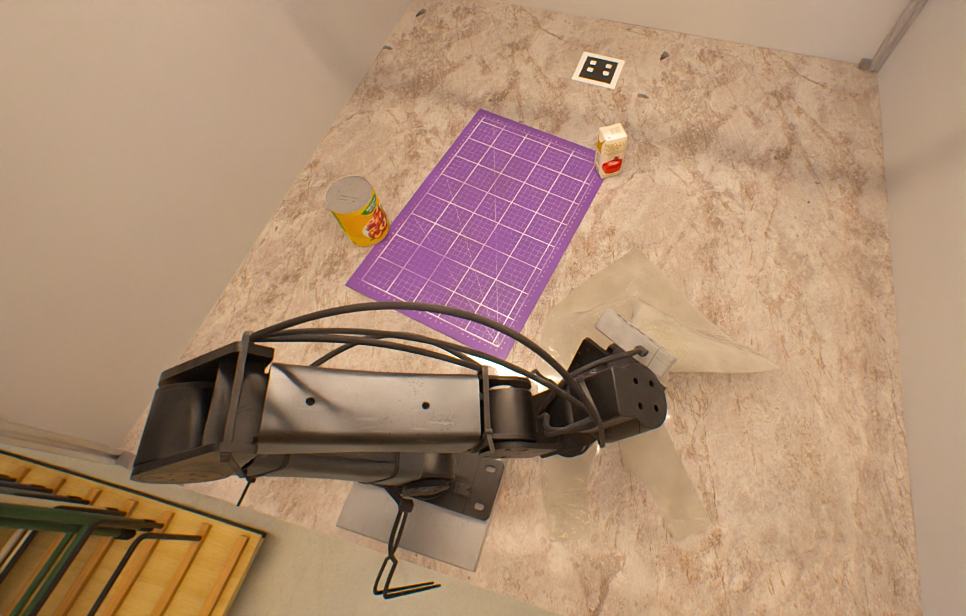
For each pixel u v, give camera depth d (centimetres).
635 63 116.9
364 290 87.9
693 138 105.4
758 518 70.4
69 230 61.5
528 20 124.8
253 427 38.7
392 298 87.1
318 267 90.4
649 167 101.5
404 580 137.8
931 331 75.5
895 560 68.0
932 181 84.2
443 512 69.4
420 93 112.2
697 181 99.8
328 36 99.6
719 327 84.5
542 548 68.6
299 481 72.9
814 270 89.8
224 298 87.4
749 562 67.8
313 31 95.1
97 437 71.5
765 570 67.3
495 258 91.0
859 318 85.2
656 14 120.0
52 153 58.0
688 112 109.1
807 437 75.7
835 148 104.0
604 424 46.9
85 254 63.9
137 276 71.5
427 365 81.4
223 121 79.7
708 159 102.6
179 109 71.8
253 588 137.1
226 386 39.2
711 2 114.1
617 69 115.8
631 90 112.5
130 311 71.7
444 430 43.8
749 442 75.4
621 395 46.2
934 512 66.8
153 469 37.6
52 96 56.7
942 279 75.8
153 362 77.4
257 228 92.6
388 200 97.7
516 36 121.7
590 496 71.8
